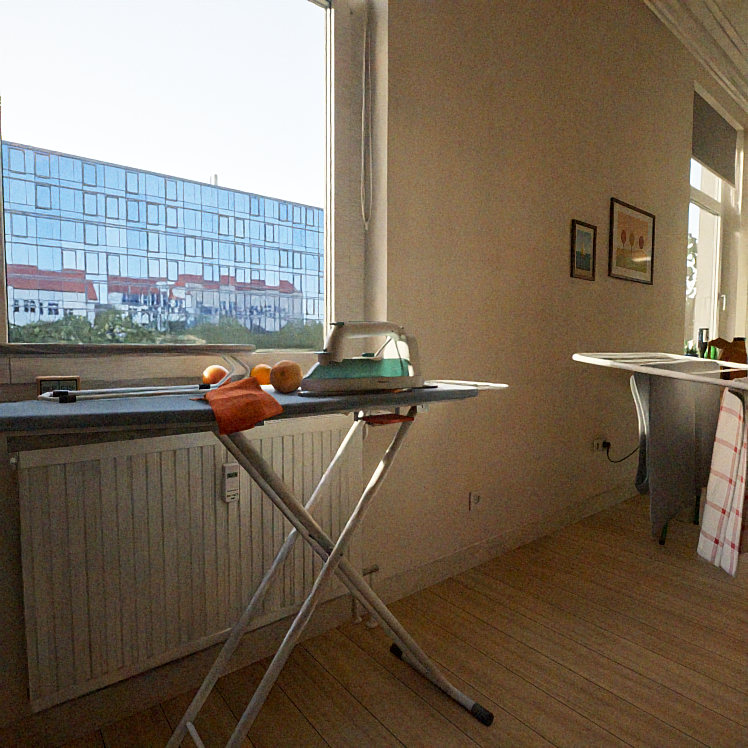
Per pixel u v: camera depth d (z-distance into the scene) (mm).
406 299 1792
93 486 1080
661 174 3161
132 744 1152
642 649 1526
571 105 2433
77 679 1077
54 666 1052
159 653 1188
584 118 2518
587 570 2074
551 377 2443
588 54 2513
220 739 1170
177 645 1220
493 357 2136
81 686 1082
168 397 886
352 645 1548
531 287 2292
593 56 2545
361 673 1414
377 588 1760
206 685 1016
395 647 1492
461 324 1991
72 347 802
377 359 979
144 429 778
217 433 963
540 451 2415
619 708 1274
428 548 1937
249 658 1450
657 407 951
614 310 2836
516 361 2246
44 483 1024
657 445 958
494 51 2035
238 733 885
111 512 1107
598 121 2611
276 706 1281
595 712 1260
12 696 1091
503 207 2126
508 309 2187
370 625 1651
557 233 2410
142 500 1150
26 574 1011
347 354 1767
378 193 1744
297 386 971
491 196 2070
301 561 1441
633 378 957
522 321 2260
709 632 1615
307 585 1453
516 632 1620
